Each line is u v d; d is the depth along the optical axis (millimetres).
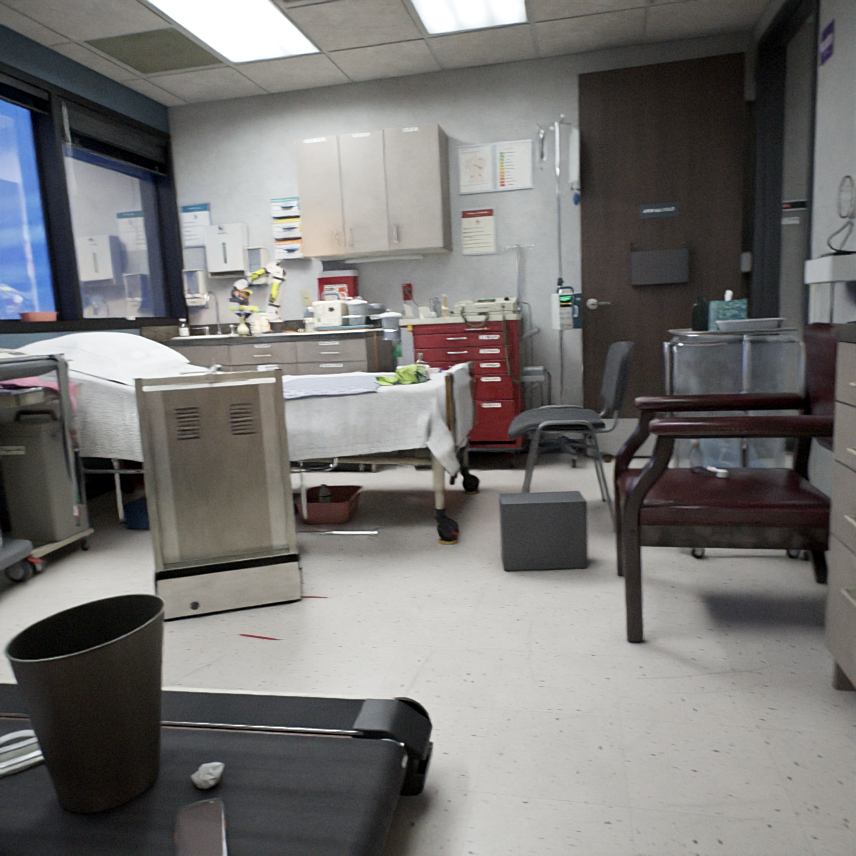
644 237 4219
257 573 2347
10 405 2666
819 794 1344
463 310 4146
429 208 4322
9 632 2276
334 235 4480
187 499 2294
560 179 4440
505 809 1346
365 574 2637
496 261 4609
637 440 2390
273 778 1209
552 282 4554
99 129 4274
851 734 1524
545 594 2365
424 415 2859
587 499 3530
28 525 2925
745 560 2585
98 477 4164
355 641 2087
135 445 3068
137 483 4257
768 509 1876
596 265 4314
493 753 1520
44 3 3304
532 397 4703
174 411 2246
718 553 2671
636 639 1983
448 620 2200
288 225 4794
